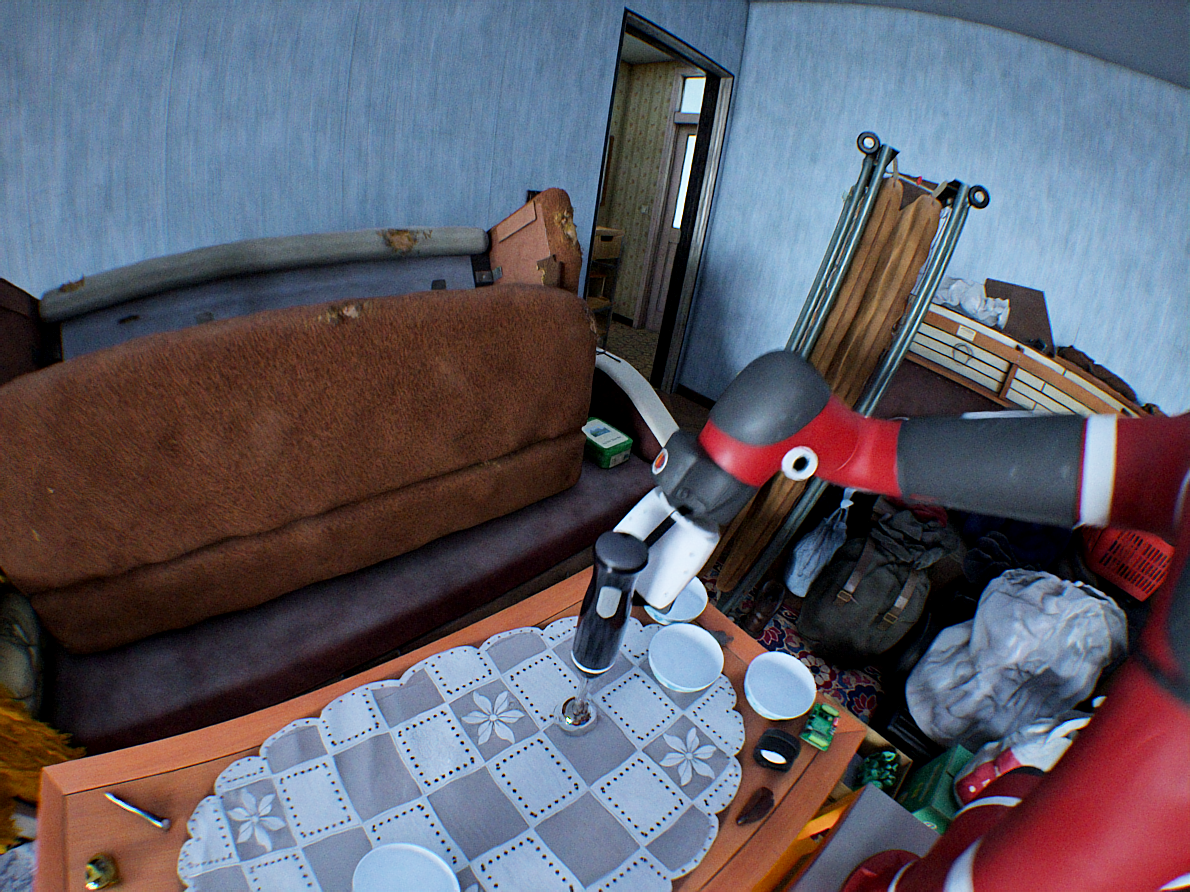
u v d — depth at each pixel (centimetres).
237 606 65.1
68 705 32.7
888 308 78.5
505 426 91.8
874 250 75.7
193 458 51.9
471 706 54.5
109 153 50.8
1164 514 11.4
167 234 74.9
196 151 70.1
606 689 60.2
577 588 77.7
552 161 149.7
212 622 64.5
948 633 81.4
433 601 86.1
